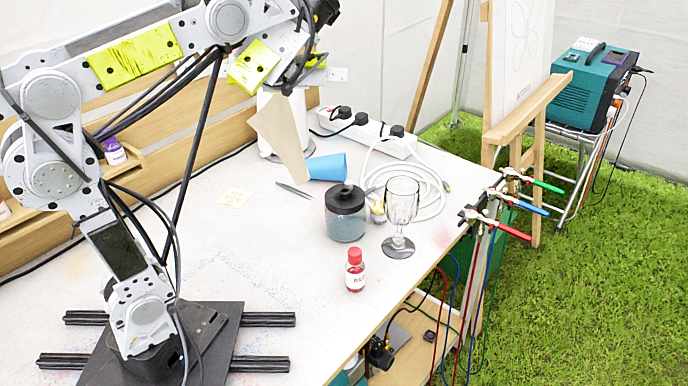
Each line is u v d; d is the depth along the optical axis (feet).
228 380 2.263
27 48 3.023
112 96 2.943
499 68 3.870
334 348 2.406
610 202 7.266
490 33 3.614
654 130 7.025
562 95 5.732
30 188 1.387
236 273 2.840
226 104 3.722
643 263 6.077
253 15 1.542
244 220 3.245
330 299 2.670
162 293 1.944
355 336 2.465
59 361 2.271
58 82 1.278
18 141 1.358
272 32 1.690
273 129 2.776
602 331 5.333
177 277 2.021
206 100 1.763
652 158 7.255
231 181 3.627
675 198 7.331
